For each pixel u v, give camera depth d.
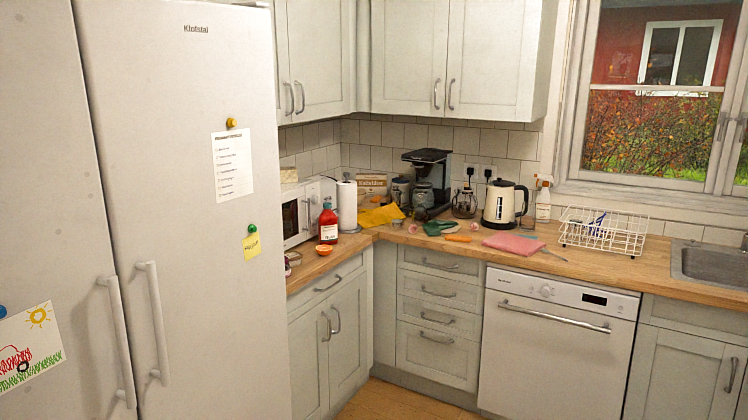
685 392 1.960
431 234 2.364
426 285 2.429
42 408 1.084
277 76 2.082
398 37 2.448
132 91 1.153
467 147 2.756
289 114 2.141
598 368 2.069
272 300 1.708
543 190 2.520
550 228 2.477
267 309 1.692
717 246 2.239
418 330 2.511
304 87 2.247
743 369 1.834
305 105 2.265
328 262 2.077
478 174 2.756
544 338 2.154
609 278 1.946
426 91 2.445
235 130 1.445
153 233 1.257
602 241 2.134
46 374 1.080
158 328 1.242
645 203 2.378
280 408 1.843
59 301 1.080
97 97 1.086
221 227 1.454
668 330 1.926
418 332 2.514
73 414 1.147
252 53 1.460
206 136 1.357
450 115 2.405
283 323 1.782
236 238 1.513
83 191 1.089
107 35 1.086
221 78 1.373
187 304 1.386
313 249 2.205
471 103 2.348
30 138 0.984
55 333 1.082
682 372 1.947
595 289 1.994
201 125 1.337
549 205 2.527
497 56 2.236
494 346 2.285
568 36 2.375
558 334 2.118
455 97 2.371
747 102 2.220
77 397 1.149
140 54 1.157
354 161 3.152
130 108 1.155
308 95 2.280
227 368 1.564
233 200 1.479
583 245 2.254
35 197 1.008
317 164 2.982
